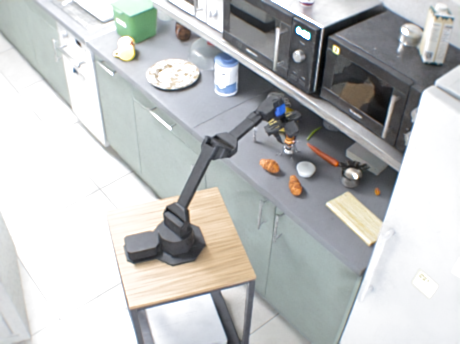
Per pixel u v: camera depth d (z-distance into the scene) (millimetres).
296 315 2507
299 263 2276
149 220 2175
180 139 2633
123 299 2834
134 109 2904
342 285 2092
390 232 1582
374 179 2199
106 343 2642
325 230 2011
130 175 3480
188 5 2419
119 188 3399
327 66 1910
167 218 2006
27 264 2969
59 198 3330
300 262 2266
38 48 3822
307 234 2130
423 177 1404
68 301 2809
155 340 2394
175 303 2537
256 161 2264
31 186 3398
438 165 1343
